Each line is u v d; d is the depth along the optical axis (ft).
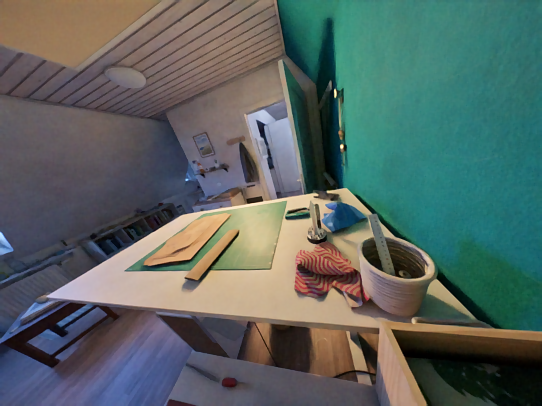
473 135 0.784
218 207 7.280
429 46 0.942
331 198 2.470
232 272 1.588
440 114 0.945
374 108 1.727
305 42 3.802
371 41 1.560
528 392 0.458
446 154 0.950
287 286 1.259
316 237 1.650
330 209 2.220
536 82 0.552
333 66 3.022
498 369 0.513
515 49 0.590
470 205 0.856
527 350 0.508
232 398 1.093
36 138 4.692
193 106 6.764
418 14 0.980
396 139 1.424
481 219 0.811
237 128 6.811
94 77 4.092
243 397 1.084
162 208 10.397
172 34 3.448
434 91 0.960
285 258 1.584
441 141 0.969
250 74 5.797
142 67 4.172
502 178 0.695
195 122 7.076
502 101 0.652
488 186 0.755
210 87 6.175
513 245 0.694
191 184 14.823
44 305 4.078
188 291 1.489
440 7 0.839
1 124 4.043
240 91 6.124
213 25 3.500
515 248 0.689
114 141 6.693
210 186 8.576
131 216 9.489
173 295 1.489
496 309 0.809
